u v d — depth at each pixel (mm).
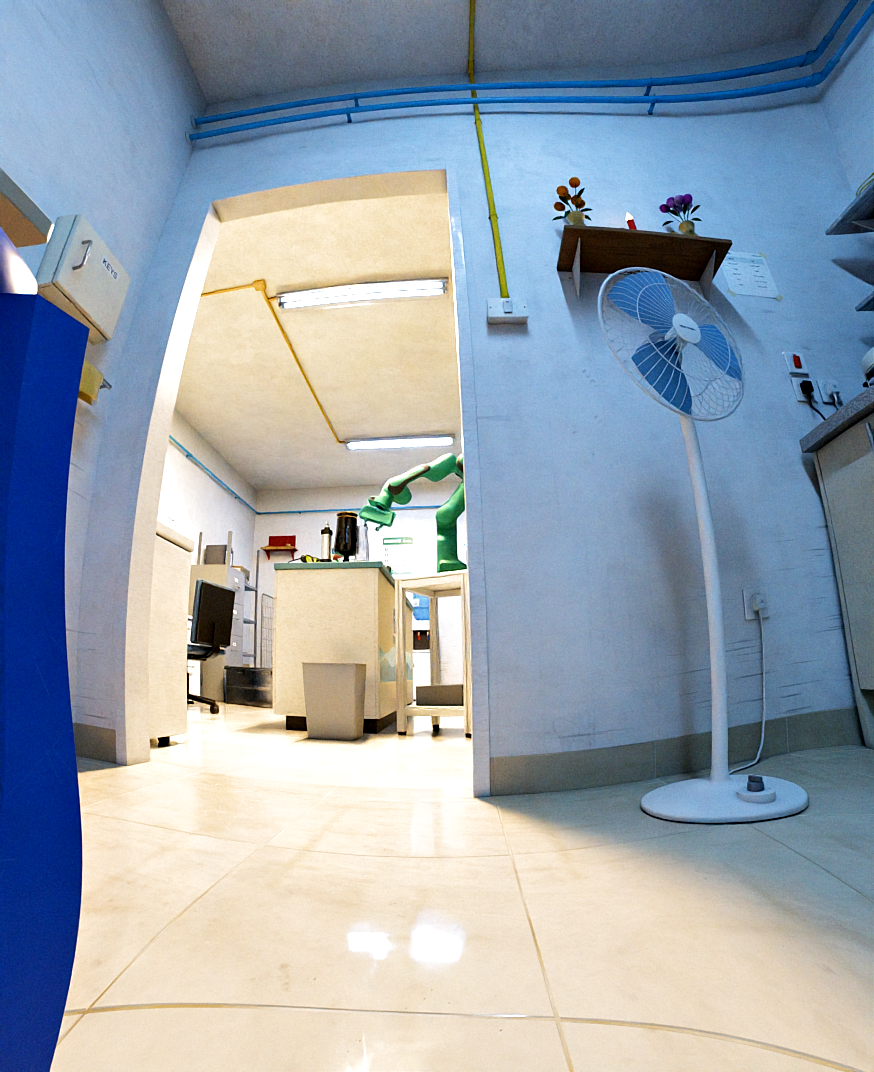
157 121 1631
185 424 5276
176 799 954
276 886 570
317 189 1784
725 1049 310
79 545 1367
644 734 1160
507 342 1475
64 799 114
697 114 1771
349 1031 318
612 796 1018
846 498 1143
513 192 1662
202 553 5652
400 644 2638
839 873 517
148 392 1519
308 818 939
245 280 3335
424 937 449
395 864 688
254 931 445
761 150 1691
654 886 522
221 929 443
